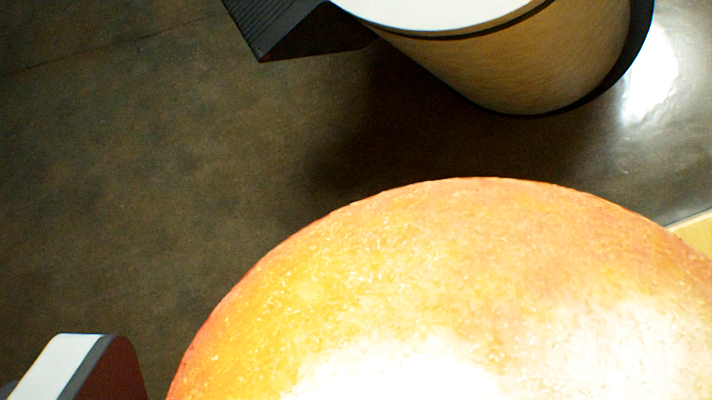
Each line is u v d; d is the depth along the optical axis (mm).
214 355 81
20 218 1537
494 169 1281
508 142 1276
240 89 1408
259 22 774
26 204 1534
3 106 1557
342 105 1355
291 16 755
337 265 80
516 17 708
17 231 1538
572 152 1247
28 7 1547
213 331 86
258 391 72
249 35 780
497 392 66
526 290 72
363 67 1346
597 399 66
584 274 74
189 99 1436
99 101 1491
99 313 1479
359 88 1347
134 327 1457
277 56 794
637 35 1213
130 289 1461
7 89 1556
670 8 1208
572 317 70
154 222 1450
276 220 1383
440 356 68
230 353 79
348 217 89
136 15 1474
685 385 69
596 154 1236
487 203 83
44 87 1529
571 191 93
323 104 1364
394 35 764
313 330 74
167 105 1449
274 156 1387
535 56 868
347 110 1352
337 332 72
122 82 1477
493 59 837
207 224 1420
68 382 79
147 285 1451
